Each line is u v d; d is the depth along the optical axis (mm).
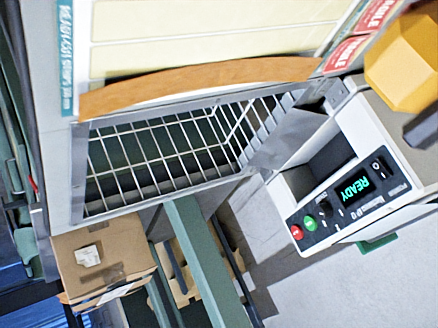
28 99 363
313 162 826
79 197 592
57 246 859
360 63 606
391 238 843
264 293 1680
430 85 217
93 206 703
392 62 224
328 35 483
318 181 827
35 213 777
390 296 1073
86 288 838
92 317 3219
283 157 763
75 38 317
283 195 813
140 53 365
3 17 833
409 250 982
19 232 1431
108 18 313
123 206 715
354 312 1215
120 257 886
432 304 965
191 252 873
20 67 337
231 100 524
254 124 1433
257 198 1541
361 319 1195
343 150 745
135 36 343
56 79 354
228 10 365
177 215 901
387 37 227
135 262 890
